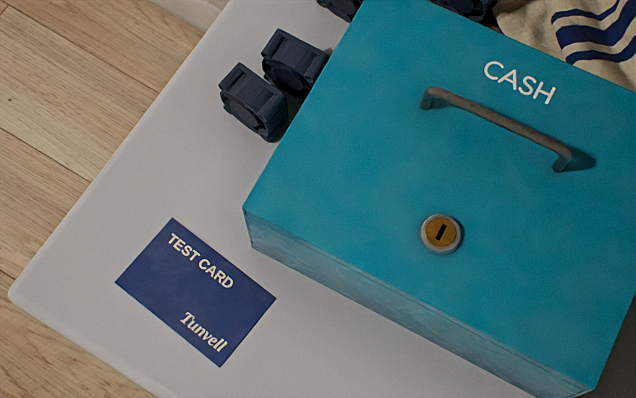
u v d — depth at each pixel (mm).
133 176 563
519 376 493
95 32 1435
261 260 545
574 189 474
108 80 1407
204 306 535
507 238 465
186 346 527
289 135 484
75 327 531
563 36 567
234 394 518
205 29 1423
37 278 541
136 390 1246
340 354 526
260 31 599
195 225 552
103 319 533
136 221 553
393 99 492
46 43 1428
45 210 1334
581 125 486
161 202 558
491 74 497
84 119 1384
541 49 582
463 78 496
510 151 481
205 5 1352
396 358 525
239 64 546
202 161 567
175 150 569
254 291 538
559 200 472
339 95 492
